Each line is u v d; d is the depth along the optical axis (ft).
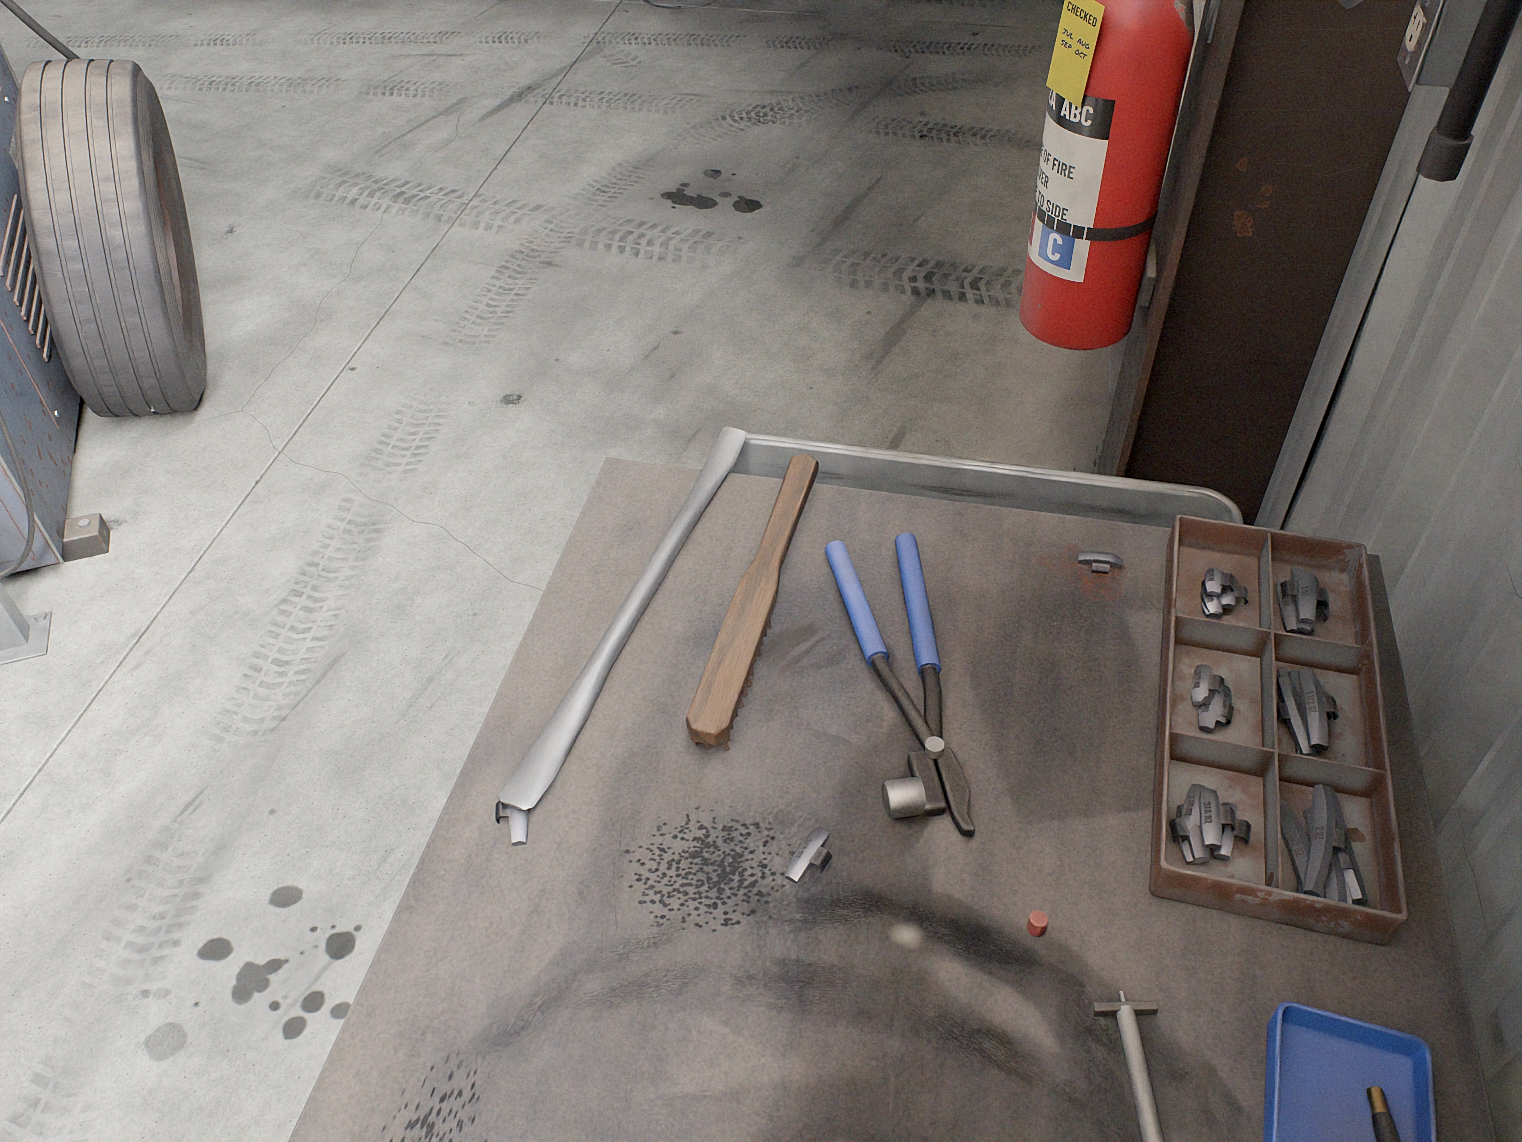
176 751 6.100
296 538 7.175
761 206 9.801
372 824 5.777
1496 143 3.075
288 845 5.705
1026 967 2.226
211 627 6.688
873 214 9.683
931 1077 2.089
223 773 6.000
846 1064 2.108
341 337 8.622
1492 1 2.588
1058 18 12.359
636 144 10.602
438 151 10.581
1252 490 5.014
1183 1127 2.024
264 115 11.143
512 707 2.673
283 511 7.344
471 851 2.420
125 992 5.209
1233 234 4.271
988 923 2.289
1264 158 4.065
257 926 5.415
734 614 2.717
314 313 8.843
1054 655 2.748
